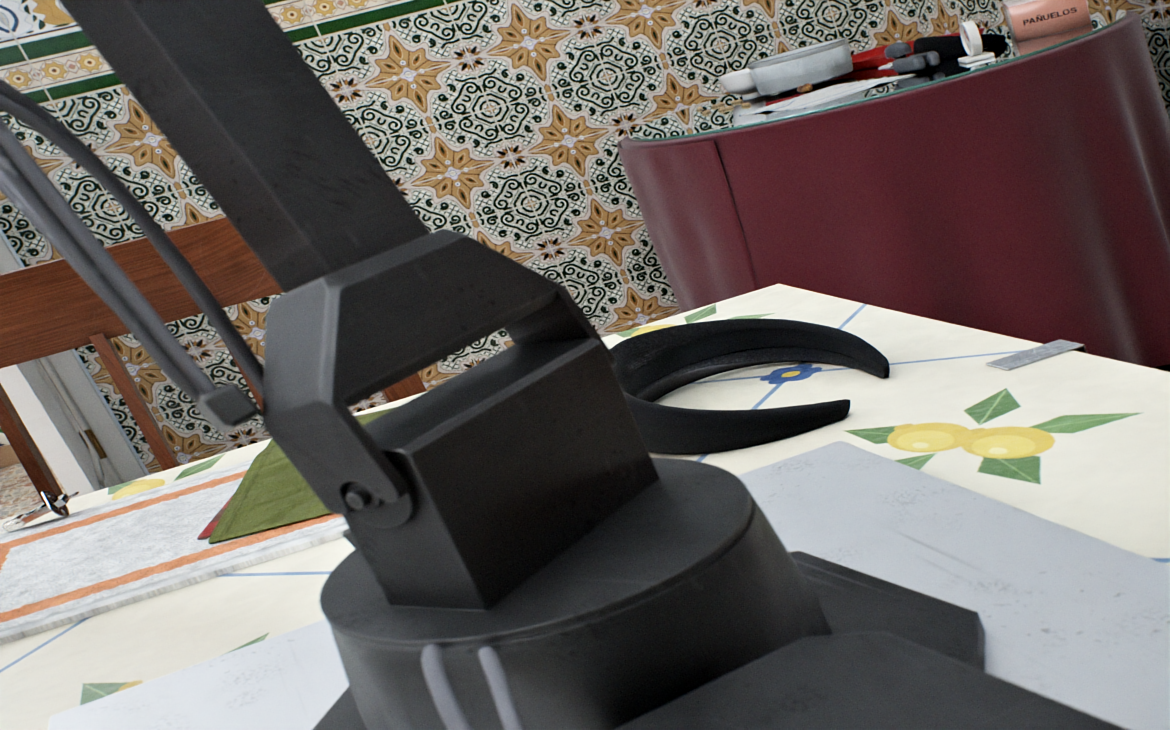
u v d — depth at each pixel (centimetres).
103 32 34.3
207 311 39.5
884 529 50.6
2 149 32.9
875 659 32.4
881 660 32.3
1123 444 56.5
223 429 34.6
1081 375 65.6
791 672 32.8
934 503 51.8
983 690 30.1
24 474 398.3
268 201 34.5
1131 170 229.2
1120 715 36.0
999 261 225.8
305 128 35.8
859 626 42.3
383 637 35.0
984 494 55.0
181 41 34.1
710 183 236.0
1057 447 57.8
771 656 33.8
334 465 33.9
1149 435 56.7
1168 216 239.9
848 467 57.6
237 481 84.3
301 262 35.1
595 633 33.5
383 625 35.7
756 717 31.3
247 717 48.9
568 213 326.6
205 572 68.9
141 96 34.8
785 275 236.3
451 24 308.1
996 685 30.1
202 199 303.9
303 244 34.7
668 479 41.0
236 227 35.6
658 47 321.9
